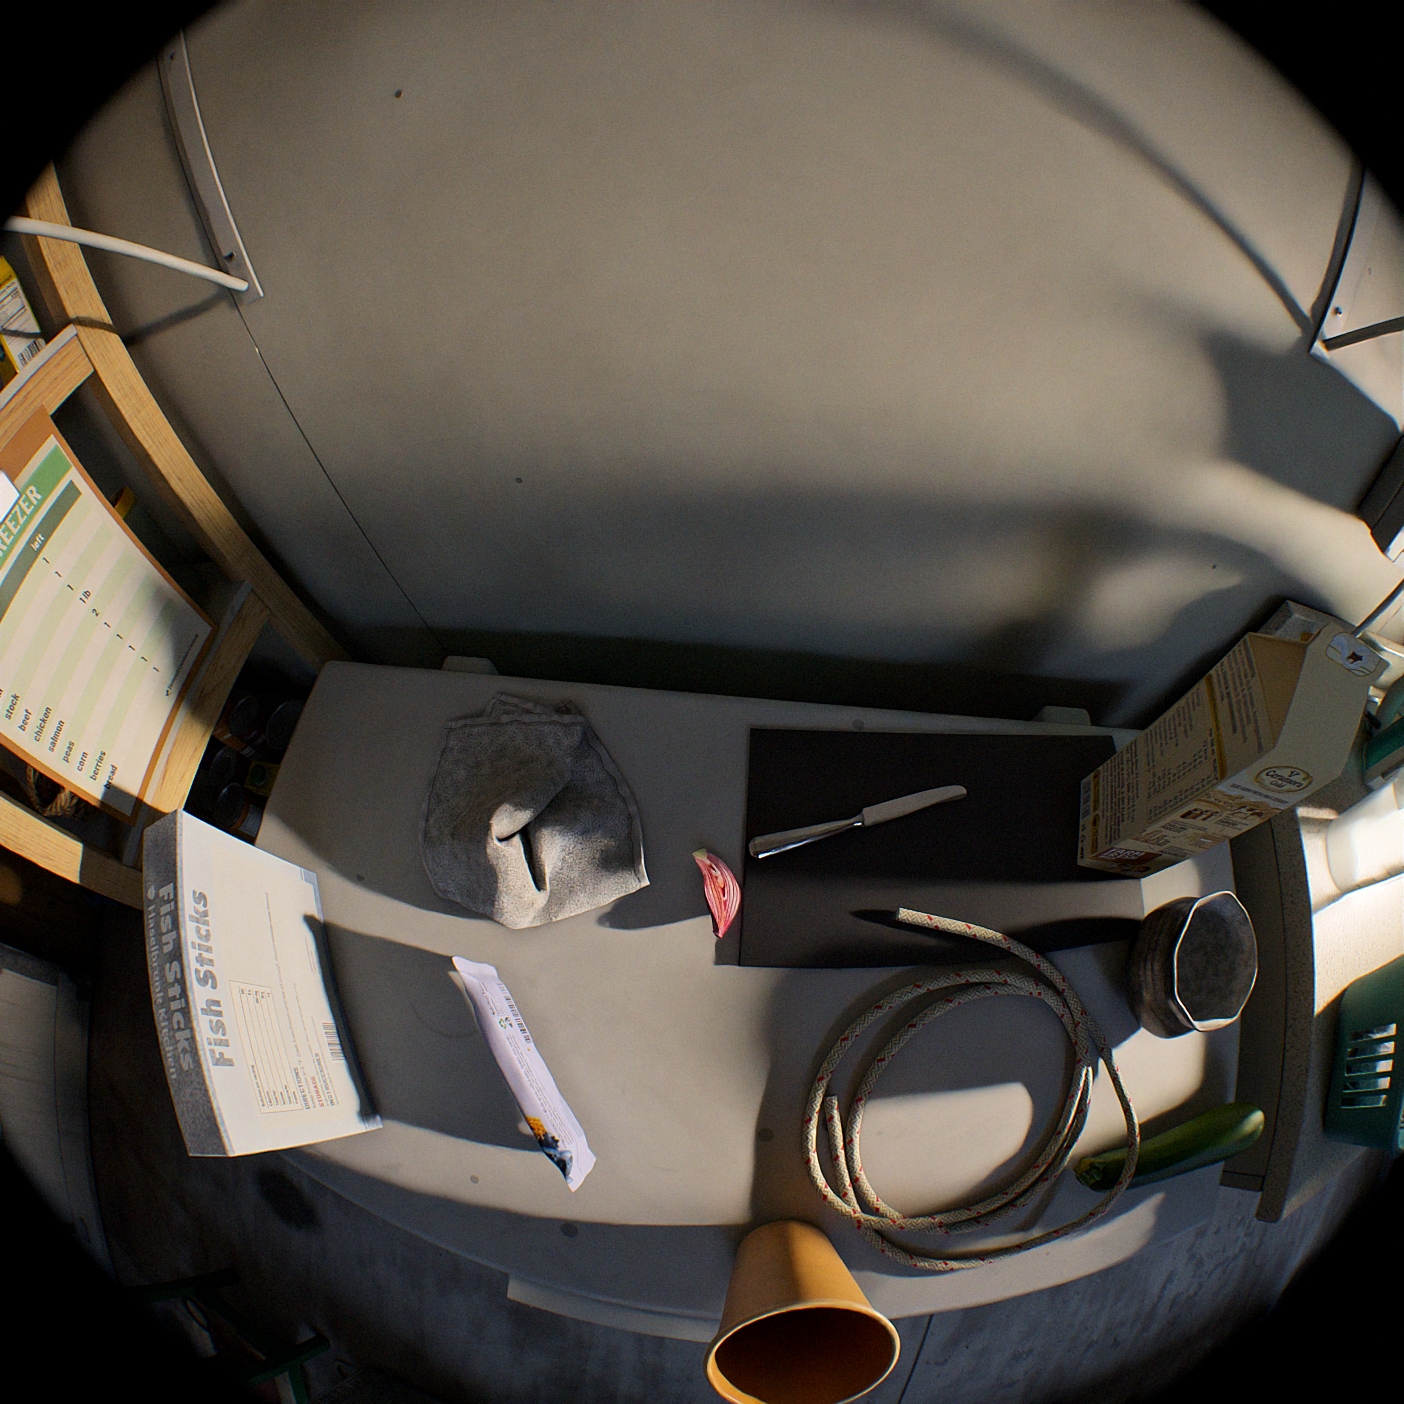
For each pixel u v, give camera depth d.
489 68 0.124
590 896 0.343
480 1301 0.588
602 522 0.420
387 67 0.106
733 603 0.489
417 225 0.205
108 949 0.962
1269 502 0.248
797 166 0.177
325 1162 0.230
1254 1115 0.153
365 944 0.333
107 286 0.150
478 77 0.127
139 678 0.296
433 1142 0.255
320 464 0.374
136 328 0.203
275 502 0.415
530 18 0.100
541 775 0.373
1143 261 0.161
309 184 0.160
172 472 0.305
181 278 0.183
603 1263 0.210
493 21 0.097
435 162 0.170
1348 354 0.115
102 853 0.247
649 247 0.226
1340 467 0.185
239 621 0.434
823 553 0.418
